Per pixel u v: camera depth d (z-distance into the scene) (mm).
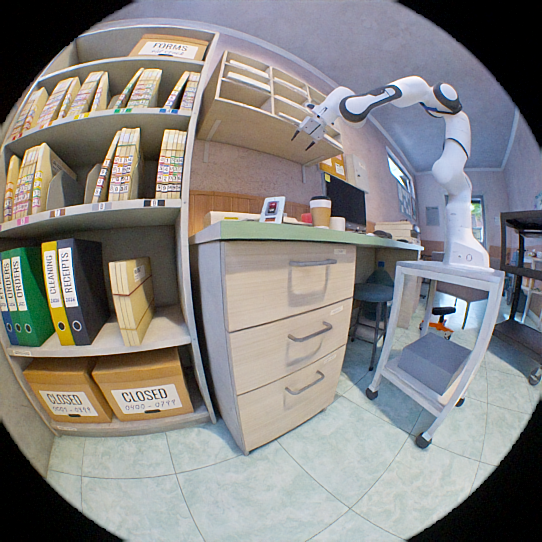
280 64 858
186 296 470
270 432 419
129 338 381
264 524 142
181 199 430
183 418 486
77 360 355
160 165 390
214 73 497
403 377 487
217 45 560
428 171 2655
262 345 355
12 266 151
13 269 155
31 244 309
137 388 417
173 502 170
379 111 1475
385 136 1970
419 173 2894
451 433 243
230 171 848
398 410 504
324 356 487
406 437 351
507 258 1271
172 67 309
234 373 327
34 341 203
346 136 1358
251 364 346
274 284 351
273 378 385
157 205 397
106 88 225
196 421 532
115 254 600
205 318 486
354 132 1440
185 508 161
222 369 396
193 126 397
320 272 419
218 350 398
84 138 281
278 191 1020
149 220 555
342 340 525
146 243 672
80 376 302
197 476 298
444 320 1065
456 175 299
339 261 457
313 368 464
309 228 353
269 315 354
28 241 286
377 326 847
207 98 564
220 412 594
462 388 226
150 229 674
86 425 272
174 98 347
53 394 217
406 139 1890
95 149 371
